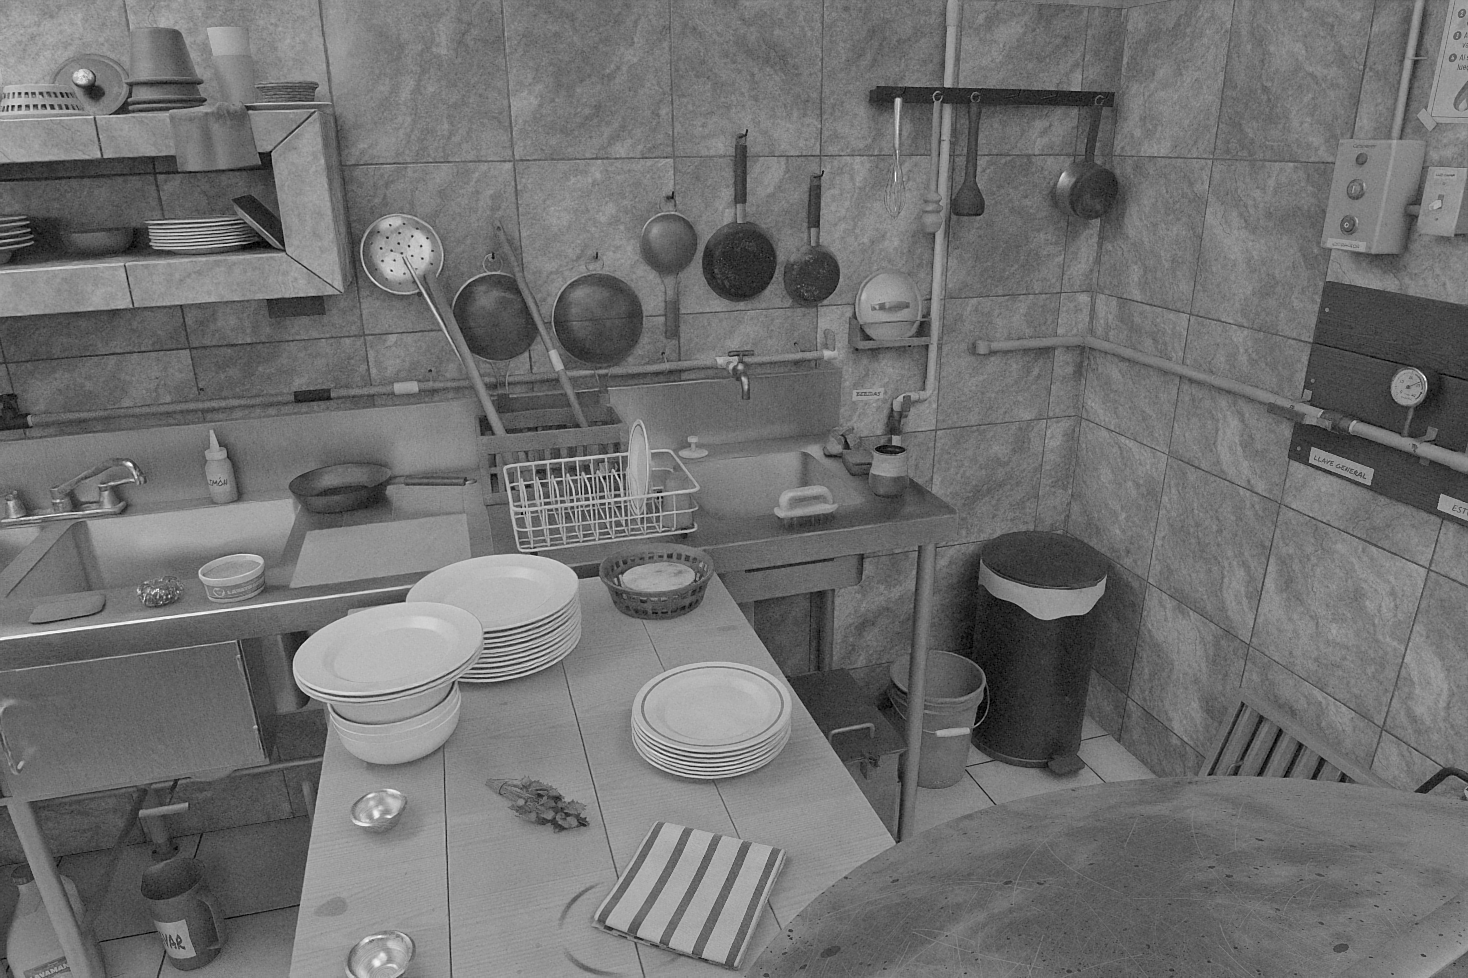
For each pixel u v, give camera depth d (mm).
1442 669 1677
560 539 1787
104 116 1499
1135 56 2257
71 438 1898
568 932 892
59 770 1534
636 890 931
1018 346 2471
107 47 1702
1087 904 392
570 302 2060
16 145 1473
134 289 1599
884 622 2705
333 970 846
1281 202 1906
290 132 1591
